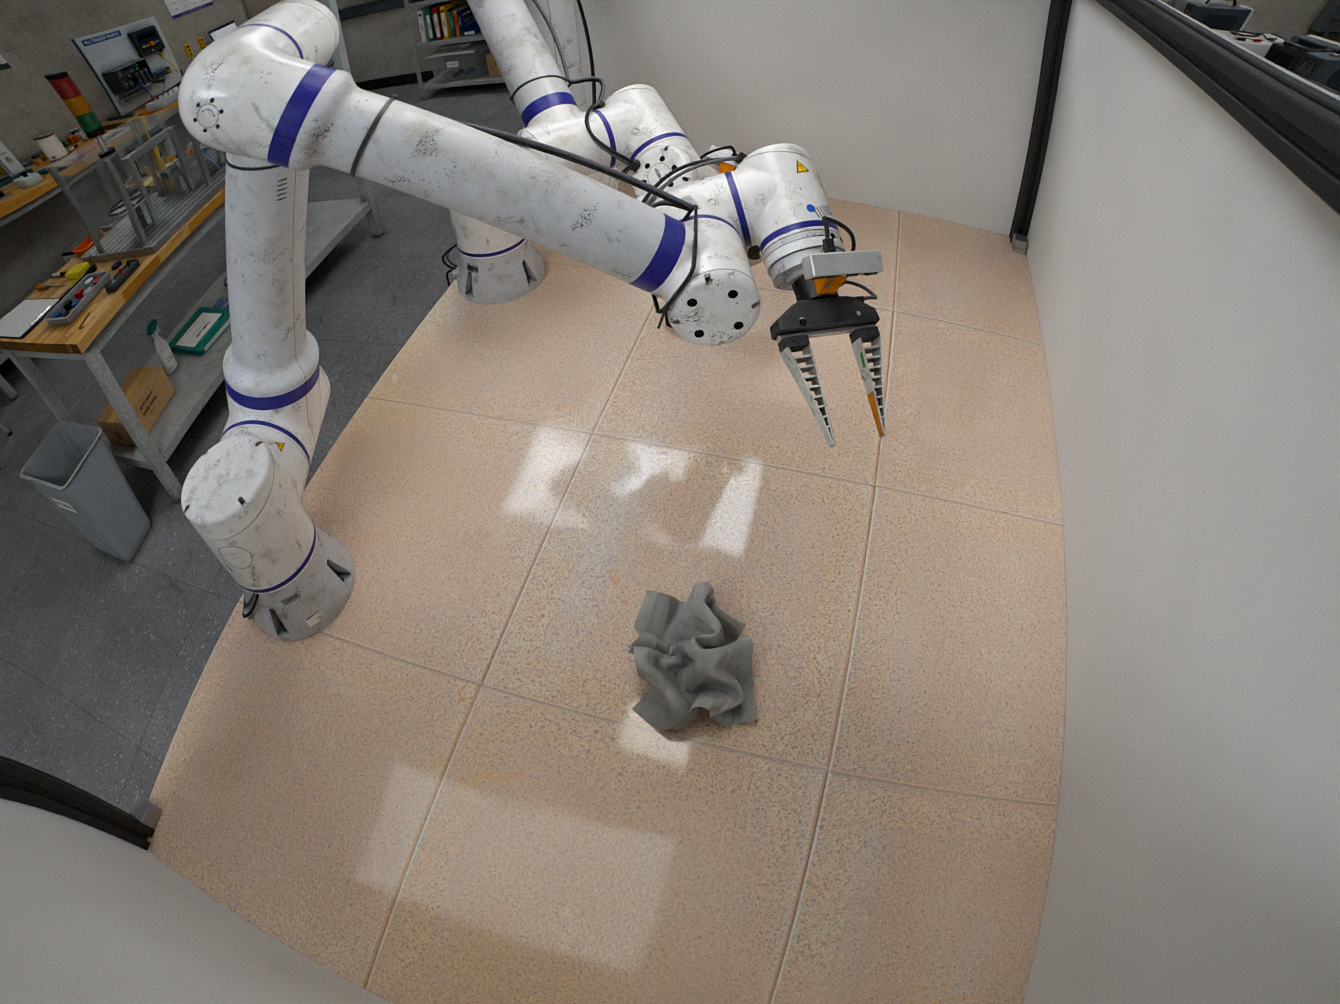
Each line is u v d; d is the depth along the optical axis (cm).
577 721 96.4
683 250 73.6
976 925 76.1
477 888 82.5
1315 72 163.4
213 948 49.7
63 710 180.1
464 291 152.1
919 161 159.0
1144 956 46.8
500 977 75.2
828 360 137.1
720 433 126.5
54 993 27.2
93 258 196.8
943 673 98.1
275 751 93.1
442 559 112.9
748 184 81.9
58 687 185.3
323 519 118.6
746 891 81.9
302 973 62.0
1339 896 30.4
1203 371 63.8
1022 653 99.0
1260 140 43.8
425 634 104.9
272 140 53.1
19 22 301.1
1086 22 98.9
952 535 112.1
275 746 93.6
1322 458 39.3
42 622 201.7
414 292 300.1
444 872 83.6
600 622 105.4
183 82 47.2
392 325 286.6
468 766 92.6
